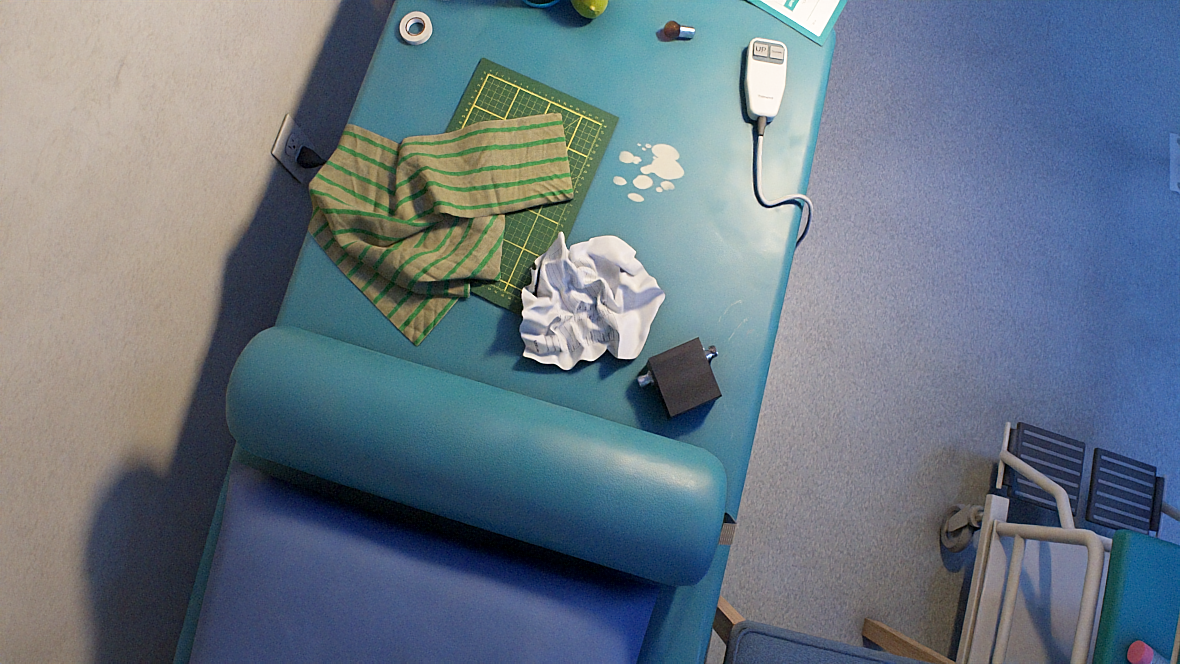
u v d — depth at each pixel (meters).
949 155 1.526
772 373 1.426
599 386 0.832
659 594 0.789
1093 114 1.559
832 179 1.509
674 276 0.859
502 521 0.682
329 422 0.672
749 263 0.864
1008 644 1.135
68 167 0.632
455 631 0.682
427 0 0.926
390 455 0.671
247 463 0.807
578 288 0.845
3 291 0.585
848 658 0.875
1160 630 0.836
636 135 0.893
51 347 0.668
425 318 0.842
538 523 0.674
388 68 0.906
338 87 1.166
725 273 0.861
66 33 0.579
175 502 0.979
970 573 1.356
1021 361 1.440
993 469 1.396
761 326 0.849
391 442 0.670
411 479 0.675
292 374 0.682
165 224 0.814
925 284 1.468
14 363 0.619
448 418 0.678
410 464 0.670
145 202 0.766
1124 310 1.467
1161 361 1.446
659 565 0.673
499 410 0.694
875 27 1.585
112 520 0.835
